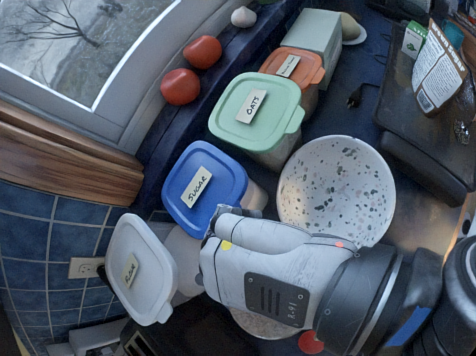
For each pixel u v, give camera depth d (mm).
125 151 316
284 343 273
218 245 114
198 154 266
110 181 249
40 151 144
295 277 79
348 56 358
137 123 309
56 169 171
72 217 224
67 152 178
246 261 100
